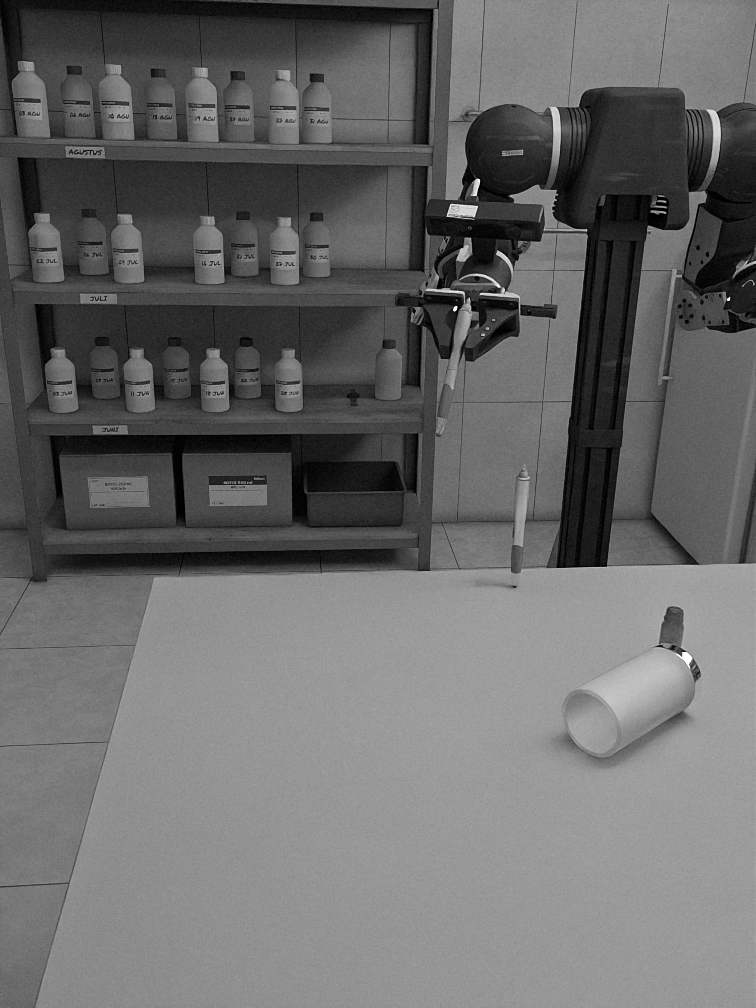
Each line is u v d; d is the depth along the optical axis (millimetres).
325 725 854
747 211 1284
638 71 2716
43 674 2259
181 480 3032
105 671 2276
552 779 791
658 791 780
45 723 2078
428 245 2837
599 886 682
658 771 804
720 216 1295
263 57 2619
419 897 668
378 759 810
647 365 3031
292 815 743
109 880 678
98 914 649
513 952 626
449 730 851
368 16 2590
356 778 786
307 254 2657
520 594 1099
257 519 2781
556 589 1113
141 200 2722
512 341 2964
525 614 1055
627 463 3146
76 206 2713
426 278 2698
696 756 824
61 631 2447
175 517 2762
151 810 746
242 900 662
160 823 732
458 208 1040
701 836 732
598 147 1199
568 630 1023
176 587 1098
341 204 2773
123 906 656
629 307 1303
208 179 2718
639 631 1025
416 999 591
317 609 1055
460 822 740
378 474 3015
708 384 2710
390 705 885
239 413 2642
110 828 726
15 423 2537
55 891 1634
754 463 2538
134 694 894
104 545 2687
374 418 2625
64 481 2684
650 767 808
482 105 2711
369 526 2808
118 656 2340
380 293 2502
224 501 2751
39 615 2523
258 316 2868
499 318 1017
